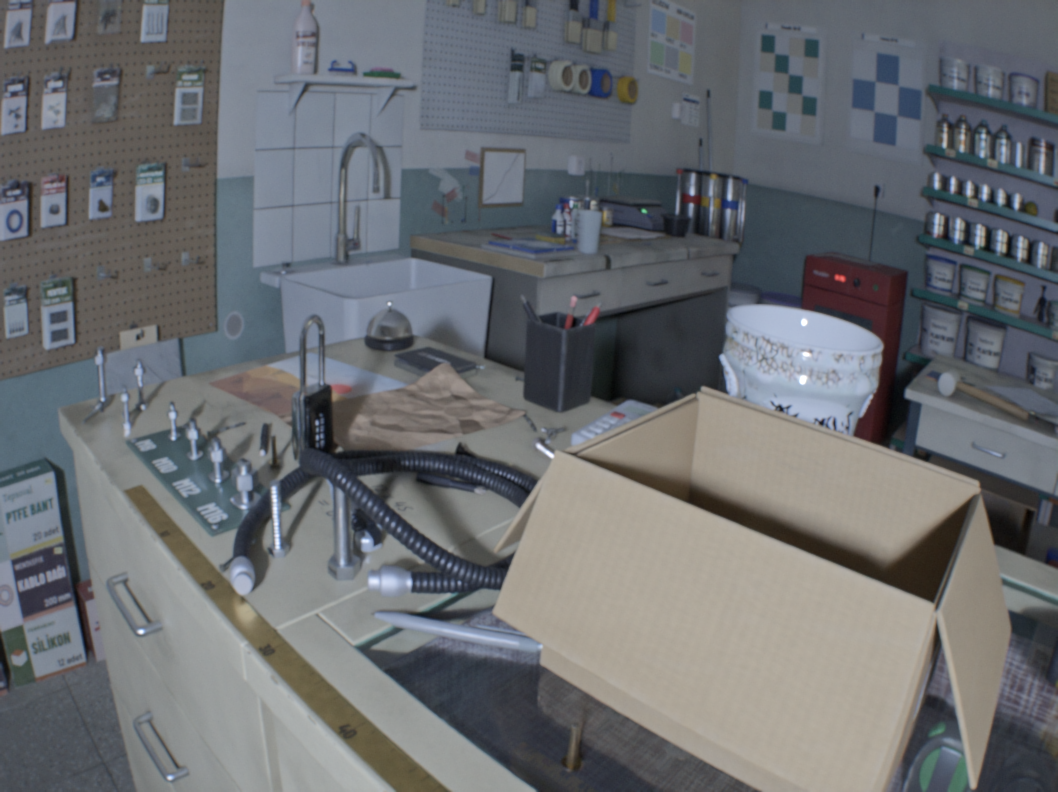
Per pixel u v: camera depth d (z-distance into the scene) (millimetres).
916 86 3566
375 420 931
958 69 3145
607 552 440
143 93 1775
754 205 4453
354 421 922
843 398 645
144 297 1919
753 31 4229
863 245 3998
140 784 1003
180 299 2012
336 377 1073
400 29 2433
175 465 755
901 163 3741
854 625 346
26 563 1651
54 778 1425
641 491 441
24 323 1624
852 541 547
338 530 596
